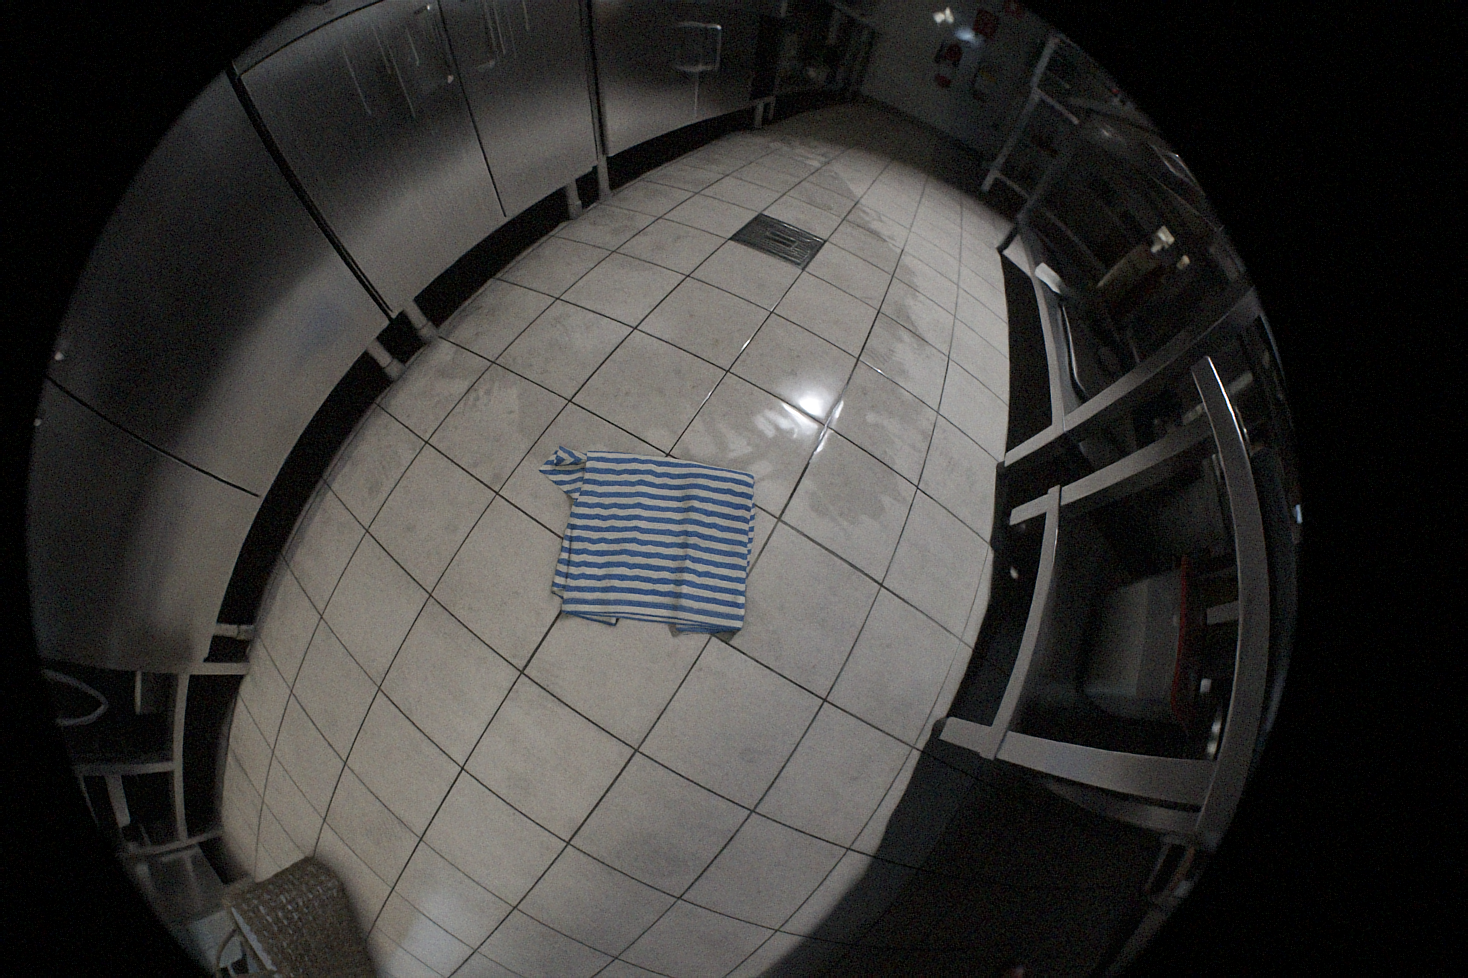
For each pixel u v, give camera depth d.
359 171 0.245
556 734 0.465
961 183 1.042
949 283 0.721
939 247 0.775
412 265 0.452
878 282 0.695
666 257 0.695
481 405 0.596
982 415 0.603
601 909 0.386
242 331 0.244
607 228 0.732
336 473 0.569
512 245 0.725
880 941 0.337
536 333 0.637
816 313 0.654
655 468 0.547
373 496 0.555
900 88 1.173
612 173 0.829
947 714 0.460
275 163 0.123
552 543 0.534
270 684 0.456
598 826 0.429
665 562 0.519
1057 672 0.320
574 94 0.398
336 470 0.571
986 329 0.679
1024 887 0.317
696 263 0.689
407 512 0.547
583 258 0.698
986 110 0.850
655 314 0.646
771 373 0.610
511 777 0.446
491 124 0.348
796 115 1.129
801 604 0.511
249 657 0.466
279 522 0.544
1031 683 0.320
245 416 0.314
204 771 0.354
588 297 0.661
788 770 0.450
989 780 0.419
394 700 0.468
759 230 0.735
